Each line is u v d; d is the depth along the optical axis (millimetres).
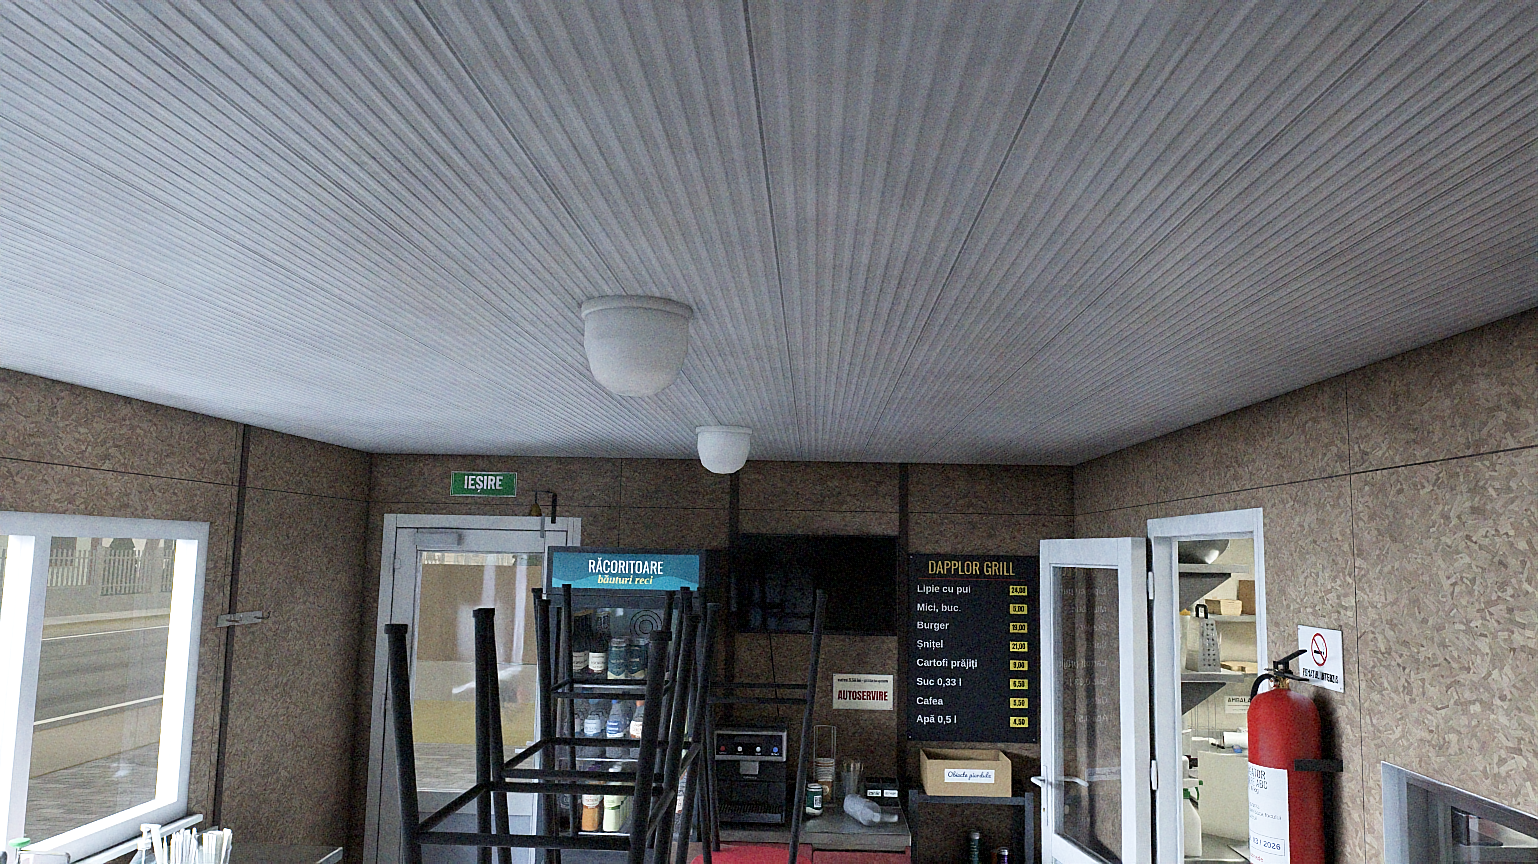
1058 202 1187
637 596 3839
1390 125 954
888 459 4421
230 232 1363
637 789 1270
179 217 1302
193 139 1047
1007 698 4412
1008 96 916
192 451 3280
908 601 4475
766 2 768
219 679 3447
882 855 3732
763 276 1534
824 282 1561
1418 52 816
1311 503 2341
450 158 1089
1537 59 820
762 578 4443
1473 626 1747
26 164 1122
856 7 772
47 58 871
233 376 2557
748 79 894
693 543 4546
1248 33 795
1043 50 831
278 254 1464
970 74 876
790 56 851
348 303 1756
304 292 1684
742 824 3818
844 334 1927
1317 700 2293
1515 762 1631
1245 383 2362
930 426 3268
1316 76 862
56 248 1450
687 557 3838
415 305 1762
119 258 1497
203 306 1797
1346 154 1026
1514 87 870
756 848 2779
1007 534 4510
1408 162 1041
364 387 2695
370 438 3992
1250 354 2031
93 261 1515
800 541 4458
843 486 4558
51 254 1481
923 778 4258
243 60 872
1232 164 1060
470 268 1521
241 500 3559
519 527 4577
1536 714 1586
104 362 2388
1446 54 817
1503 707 1664
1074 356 2090
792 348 2069
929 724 4408
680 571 3832
